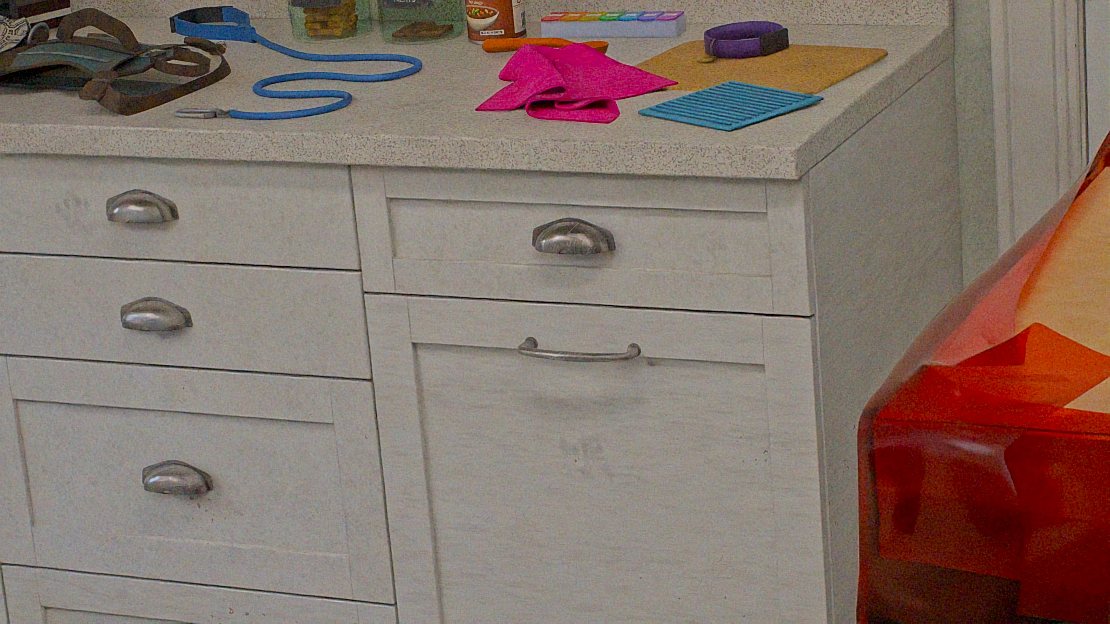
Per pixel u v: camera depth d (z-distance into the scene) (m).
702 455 3.221
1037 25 3.479
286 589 3.512
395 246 3.301
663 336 3.185
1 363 3.583
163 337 3.468
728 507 3.229
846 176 3.188
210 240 3.395
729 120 3.128
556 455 3.300
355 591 3.469
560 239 3.170
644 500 3.271
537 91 3.265
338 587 3.478
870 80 3.281
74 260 3.486
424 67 3.541
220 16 3.920
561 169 3.144
